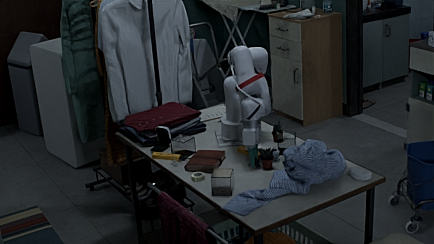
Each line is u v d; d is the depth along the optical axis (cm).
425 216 354.6
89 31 392.9
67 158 459.9
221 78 408.2
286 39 488.0
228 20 636.8
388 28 552.8
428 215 355.3
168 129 281.8
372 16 536.8
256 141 253.9
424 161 357.8
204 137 295.9
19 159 478.6
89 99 405.2
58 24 552.4
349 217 361.9
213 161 262.0
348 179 244.3
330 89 503.6
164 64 336.5
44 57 440.5
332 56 494.8
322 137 476.8
